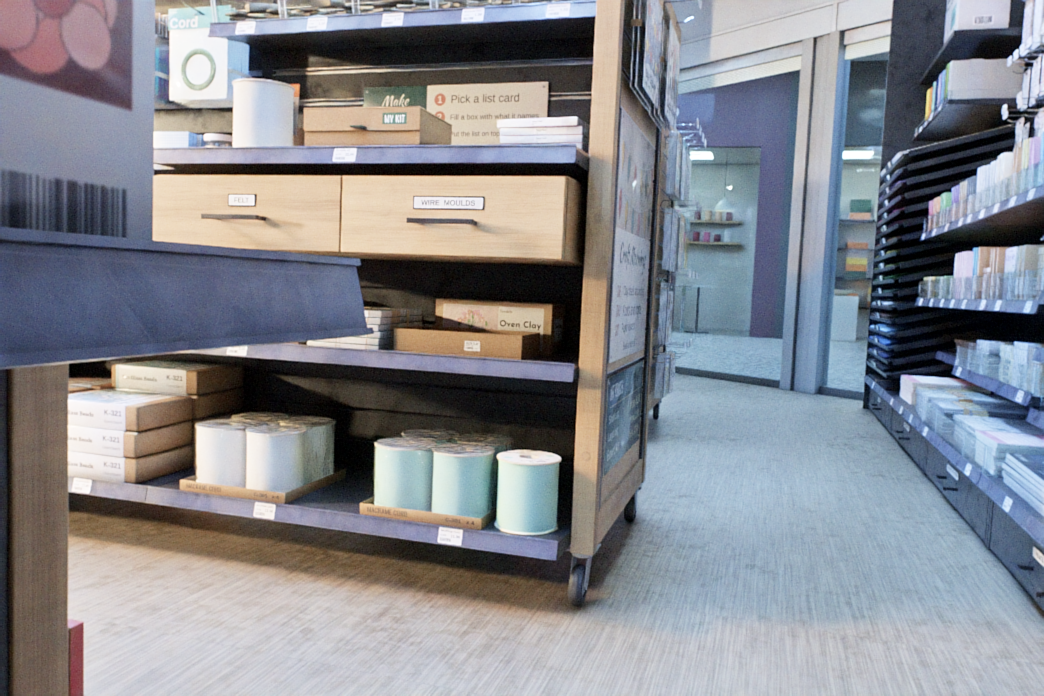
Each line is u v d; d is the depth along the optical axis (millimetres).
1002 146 3617
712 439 3486
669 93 1857
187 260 262
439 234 1515
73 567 1692
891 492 2662
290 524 2046
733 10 5735
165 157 1675
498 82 1884
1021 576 1665
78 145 280
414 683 1267
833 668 1379
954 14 3766
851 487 2709
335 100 2022
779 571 1853
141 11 303
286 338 301
